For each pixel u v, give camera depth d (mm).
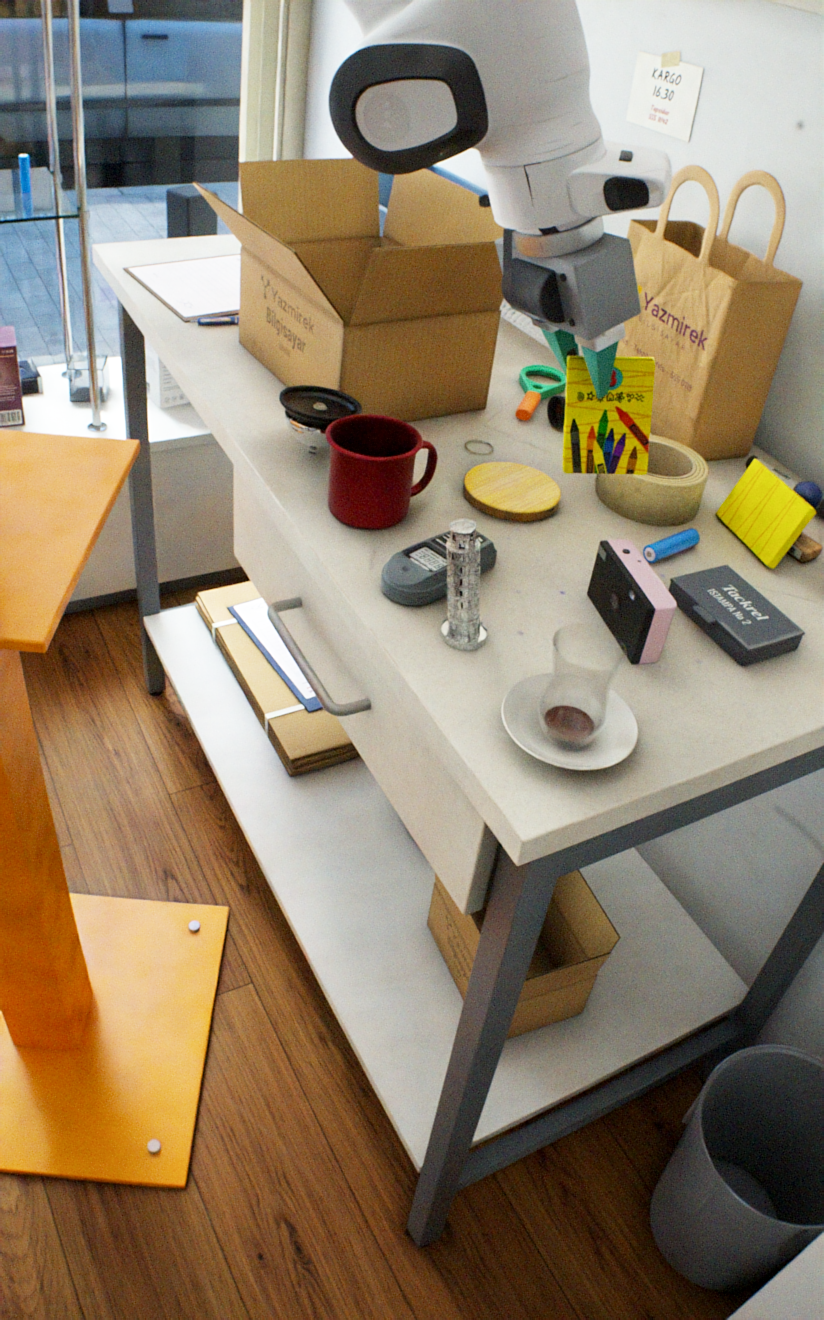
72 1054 1398
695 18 1119
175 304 1294
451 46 600
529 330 1339
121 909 1604
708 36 1111
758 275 1093
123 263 1407
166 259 1439
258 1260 1230
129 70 4555
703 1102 1181
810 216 1059
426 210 1163
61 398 2066
